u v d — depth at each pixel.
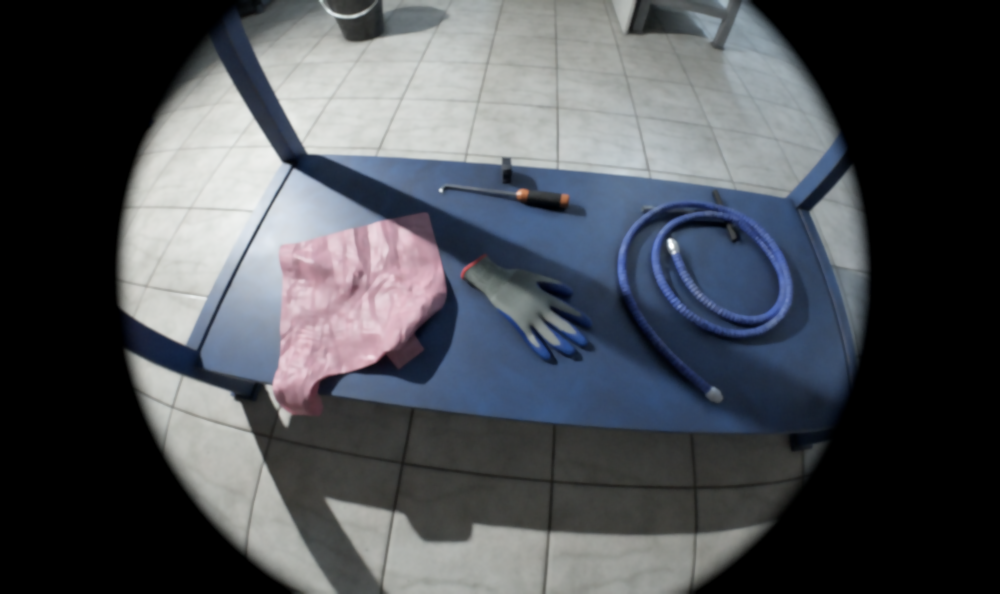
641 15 1.463
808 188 0.669
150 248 0.885
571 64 1.360
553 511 0.589
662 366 0.530
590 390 0.512
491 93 1.238
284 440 0.644
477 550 0.556
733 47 1.557
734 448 0.635
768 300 0.588
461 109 1.185
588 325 0.554
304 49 1.471
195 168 1.058
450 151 1.071
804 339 0.548
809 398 0.493
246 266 0.621
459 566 0.541
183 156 1.097
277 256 0.633
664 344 0.548
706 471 0.615
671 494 0.597
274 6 1.872
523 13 1.639
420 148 1.078
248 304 0.580
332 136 1.116
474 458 0.637
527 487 0.611
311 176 0.742
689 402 0.500
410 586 0.521
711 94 1.284
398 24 1.574
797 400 0.493
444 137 1.106
